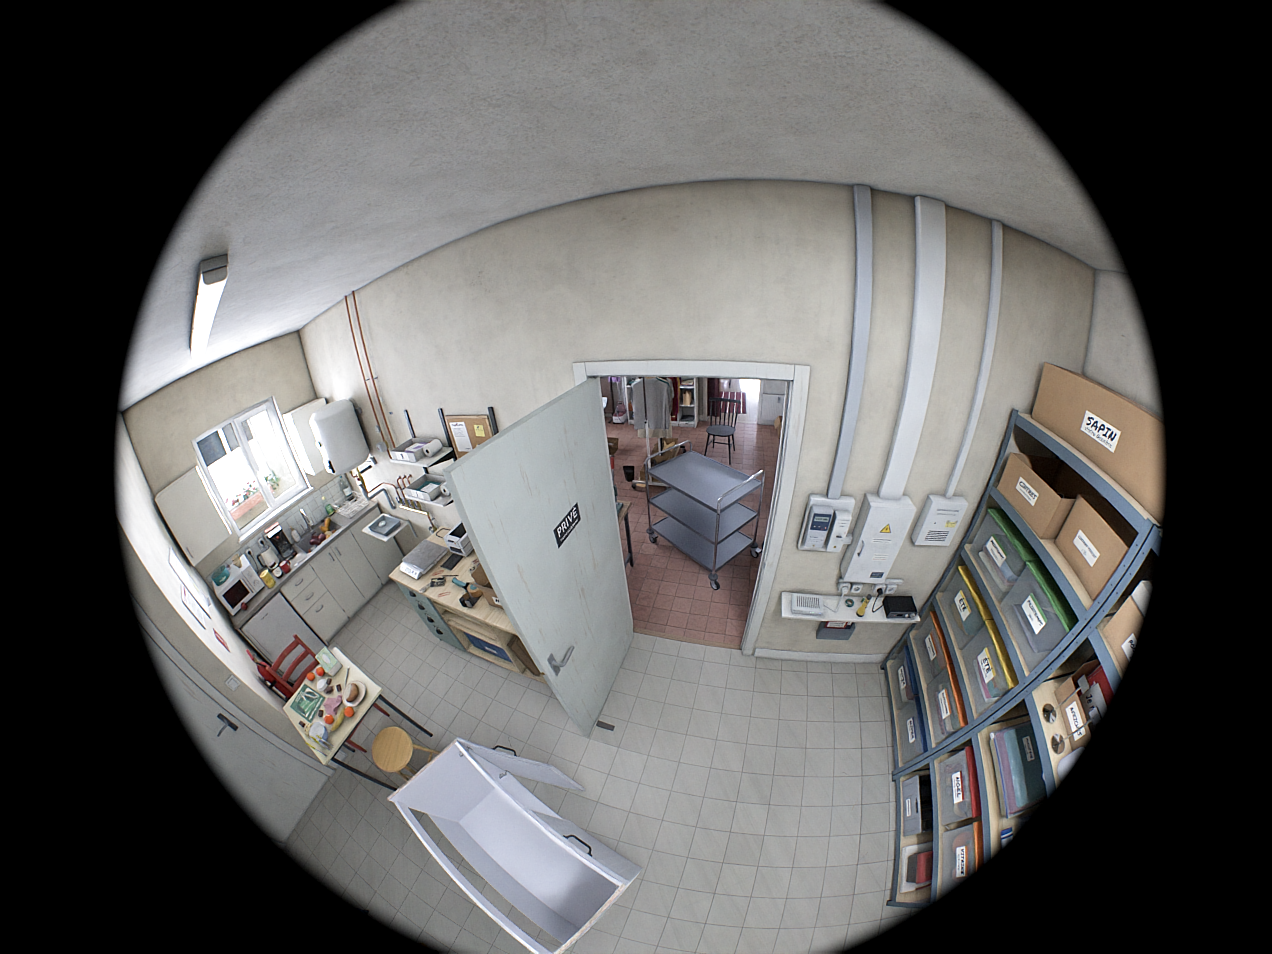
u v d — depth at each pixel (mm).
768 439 5608
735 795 1355
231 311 738
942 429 1142
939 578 1477
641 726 1849
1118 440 358
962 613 1176
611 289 1323
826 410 1302
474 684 2110
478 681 2137
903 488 1287
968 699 874
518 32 196
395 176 530
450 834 883
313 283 1091
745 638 2199
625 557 3380
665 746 1709
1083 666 360
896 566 1538
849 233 930
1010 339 830
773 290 1141
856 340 1092
